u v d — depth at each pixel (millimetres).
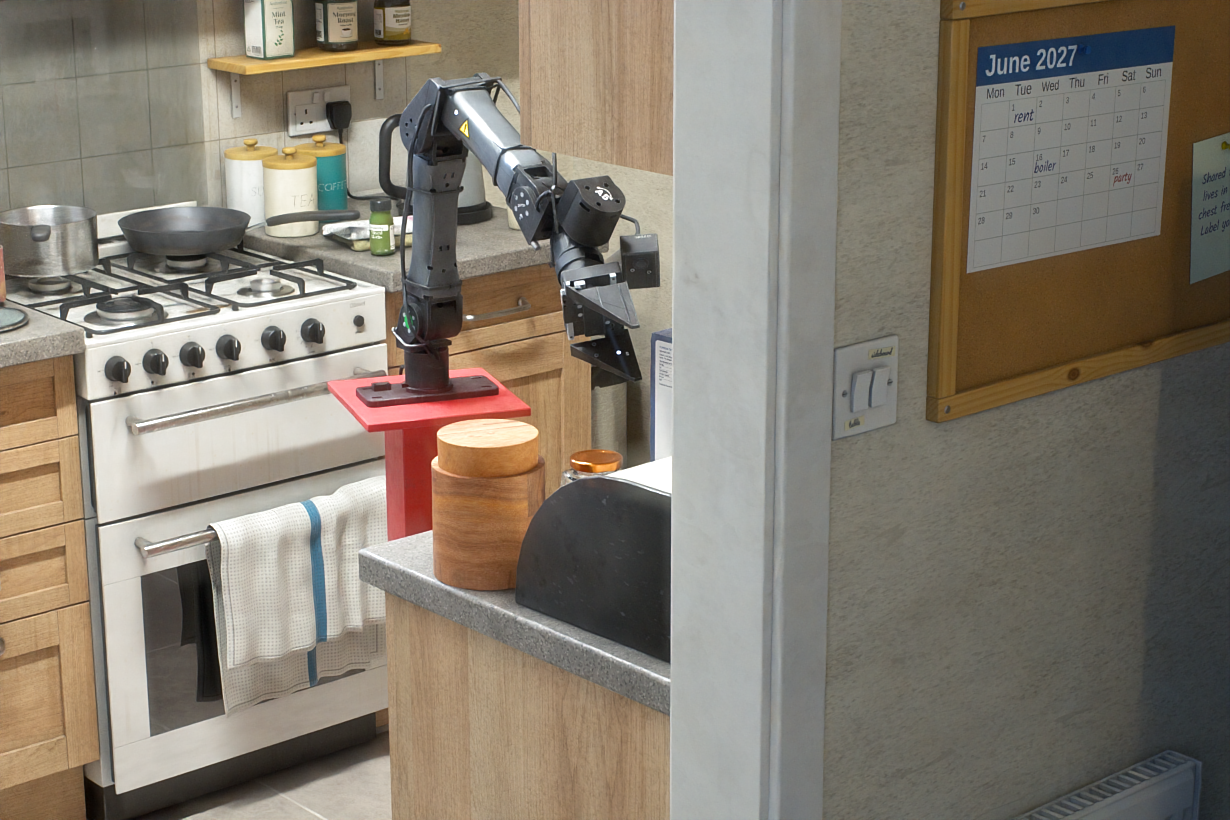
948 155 2203
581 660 2534
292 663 4238
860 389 2196
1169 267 2473
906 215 2207
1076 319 2390
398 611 2795
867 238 2179
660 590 2463
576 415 4643
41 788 4107
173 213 4517
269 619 4121
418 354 3289
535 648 2591
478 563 2677
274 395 4057
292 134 4759
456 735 2752
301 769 4415
